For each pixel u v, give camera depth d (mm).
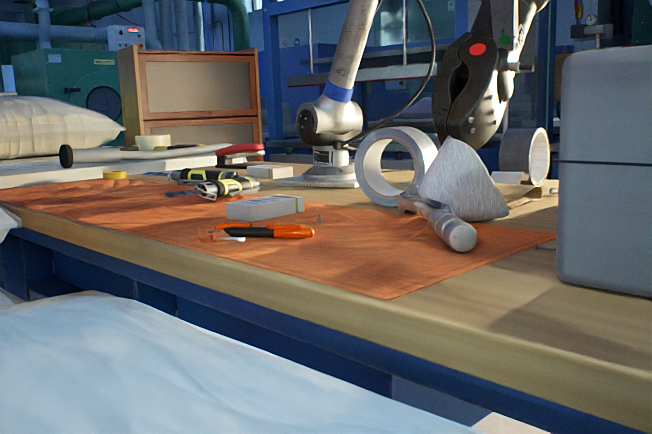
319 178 1079
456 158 670
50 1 16270
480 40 700
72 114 1805
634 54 398
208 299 652
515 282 469
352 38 1010
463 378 427
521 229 655
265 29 3280
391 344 423
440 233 586
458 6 2430
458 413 601
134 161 1509
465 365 381
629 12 6234
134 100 2750
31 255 1181
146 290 851
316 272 514
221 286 566
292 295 494
